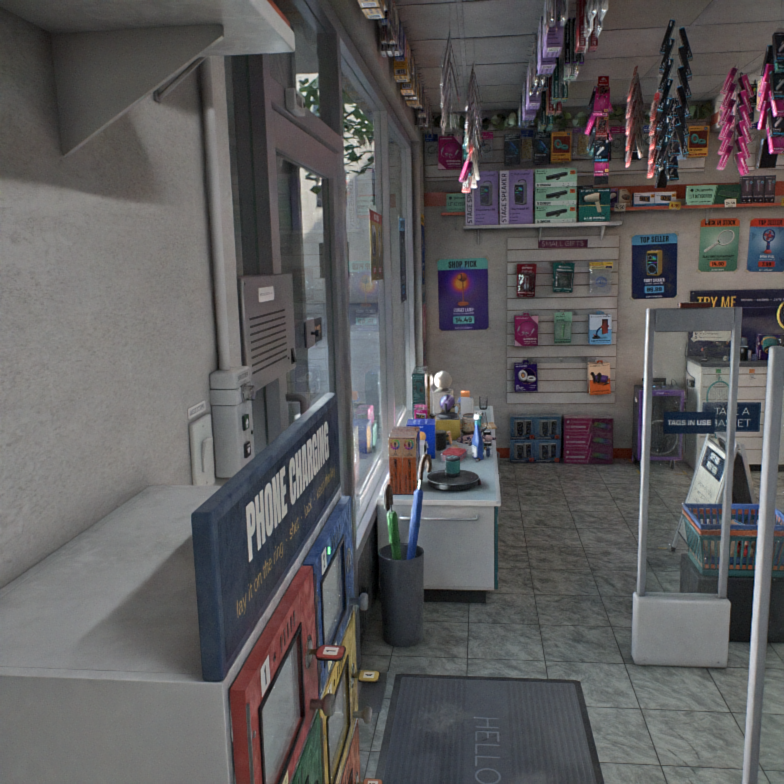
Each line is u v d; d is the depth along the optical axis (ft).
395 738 9.161
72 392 2.850
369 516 12.011
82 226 2.927
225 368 4.383
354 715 3.422
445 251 21.080
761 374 19.426
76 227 2.883
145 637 2.071
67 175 2.822
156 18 2.574
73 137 2.772
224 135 4.563
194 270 4.075
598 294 20.781
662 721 9.411
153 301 3.561
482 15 12.337
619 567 14.063
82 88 2.738
